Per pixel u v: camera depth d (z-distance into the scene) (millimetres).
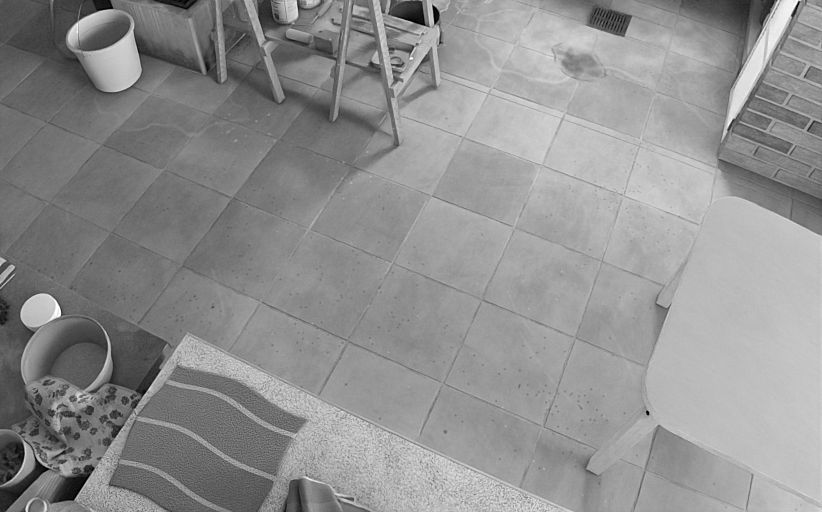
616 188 2337
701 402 1331
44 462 886
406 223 2235
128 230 2208
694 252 1545
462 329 2014
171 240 2186
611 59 2743
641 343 1992
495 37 2805
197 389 949
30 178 2340
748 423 1303
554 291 2093
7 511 798
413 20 2724
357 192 2308
